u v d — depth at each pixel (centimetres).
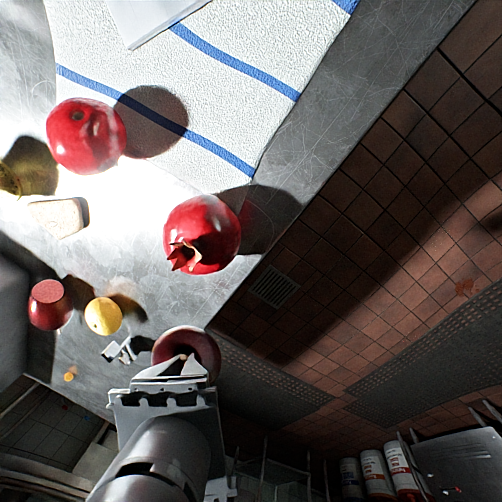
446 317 133.2
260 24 20.6
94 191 32.4
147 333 44.1
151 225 33.5
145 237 34.5
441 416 180.4
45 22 23.5
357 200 112.9
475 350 141.9
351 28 19.7
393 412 186.2
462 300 126.4
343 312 142.8
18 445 166.2
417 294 129.7
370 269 127.8
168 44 22.5
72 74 25.1
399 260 122.5
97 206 33.5
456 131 89.6
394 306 135.7
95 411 70.9
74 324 48.2
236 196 29.8
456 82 82.6
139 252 35.9
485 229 106.2
